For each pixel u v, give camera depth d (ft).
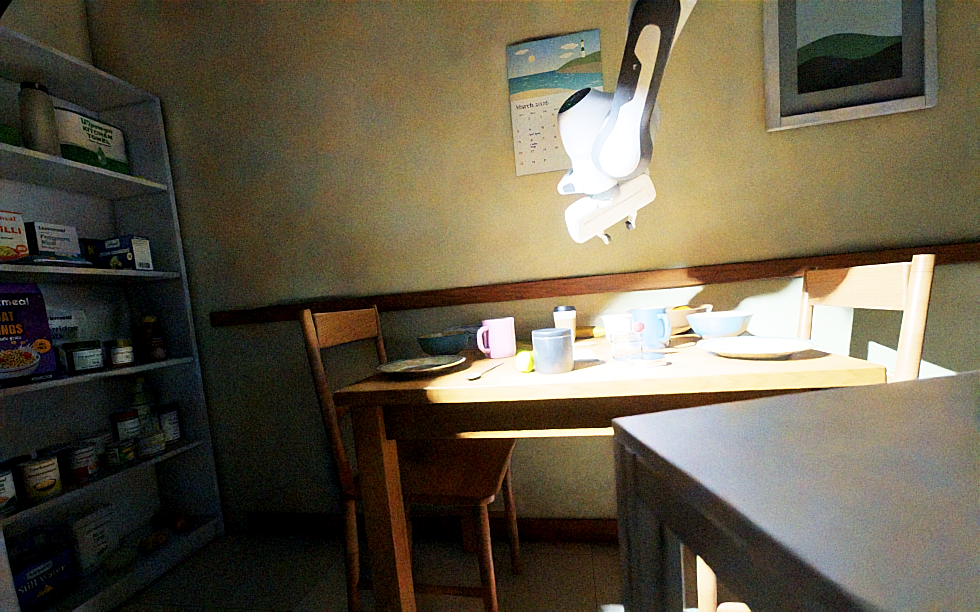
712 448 0.881
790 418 1.020
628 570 1.133
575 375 2.291
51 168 3.998
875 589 0.462
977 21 3.467
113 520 4.502
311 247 4.785
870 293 2.628
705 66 3.871
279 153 4.738
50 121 3.966
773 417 1.038
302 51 4.562
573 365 2.424
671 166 4.014
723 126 3.896
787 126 3.732
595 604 3.617
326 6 4.461
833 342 3.919
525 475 4.604
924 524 0.568
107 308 4.964
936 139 3.613
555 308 3.699
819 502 0.641
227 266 5.013
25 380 3.628
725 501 0.670
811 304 3.282
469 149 4.345
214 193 4.943
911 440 0.838
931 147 3.626
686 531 0.809
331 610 3.819
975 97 3.532
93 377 4.040
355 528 3.160
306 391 4.992
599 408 2.275
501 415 2.379
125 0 4.889
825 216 3.823
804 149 3.797
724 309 4.062
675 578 1.067
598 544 4.473
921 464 0.736
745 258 3.981
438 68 4.315
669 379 2.067
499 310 4.465
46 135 3.930
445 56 4.290
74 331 4.335
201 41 4.768
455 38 4.253
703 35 3.847
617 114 1.947
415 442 4.070
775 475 0.738
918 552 0.515
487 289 4.412
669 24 1.649
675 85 3.933
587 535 4.507
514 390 2.215
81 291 4.715
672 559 1.061
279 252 4.867
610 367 2.431
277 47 4.610
